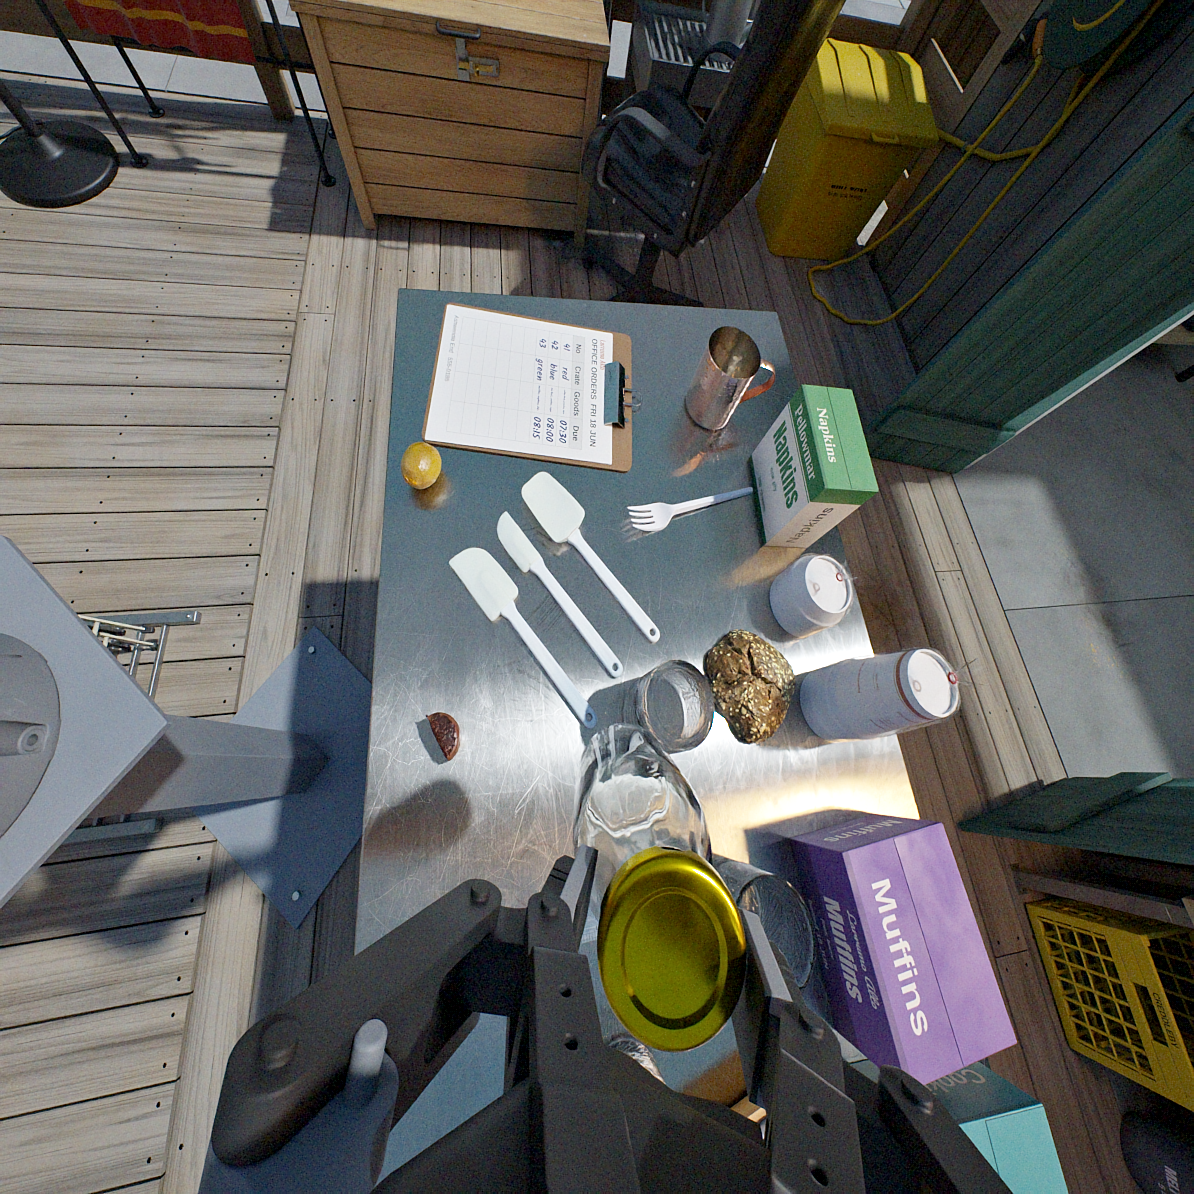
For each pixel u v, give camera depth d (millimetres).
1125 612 1779
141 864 1059
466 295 641
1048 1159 343
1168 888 1286
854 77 1733
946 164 1850
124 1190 894
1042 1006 1267
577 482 571
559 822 443
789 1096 66
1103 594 1791
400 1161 349
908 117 1743
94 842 1059
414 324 610
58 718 460
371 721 446
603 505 566
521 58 1429
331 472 1449
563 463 576
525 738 463
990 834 1291
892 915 382
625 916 111
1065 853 1423
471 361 600
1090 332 1270
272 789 986
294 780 1058
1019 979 1280
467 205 1781
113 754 460
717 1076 398
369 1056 61
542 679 485
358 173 1636
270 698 1202
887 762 515
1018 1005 1258
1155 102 1251
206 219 1696
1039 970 1296
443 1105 364
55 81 1800
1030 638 1667
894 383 1997
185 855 1078
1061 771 1512
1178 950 1271
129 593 1242
